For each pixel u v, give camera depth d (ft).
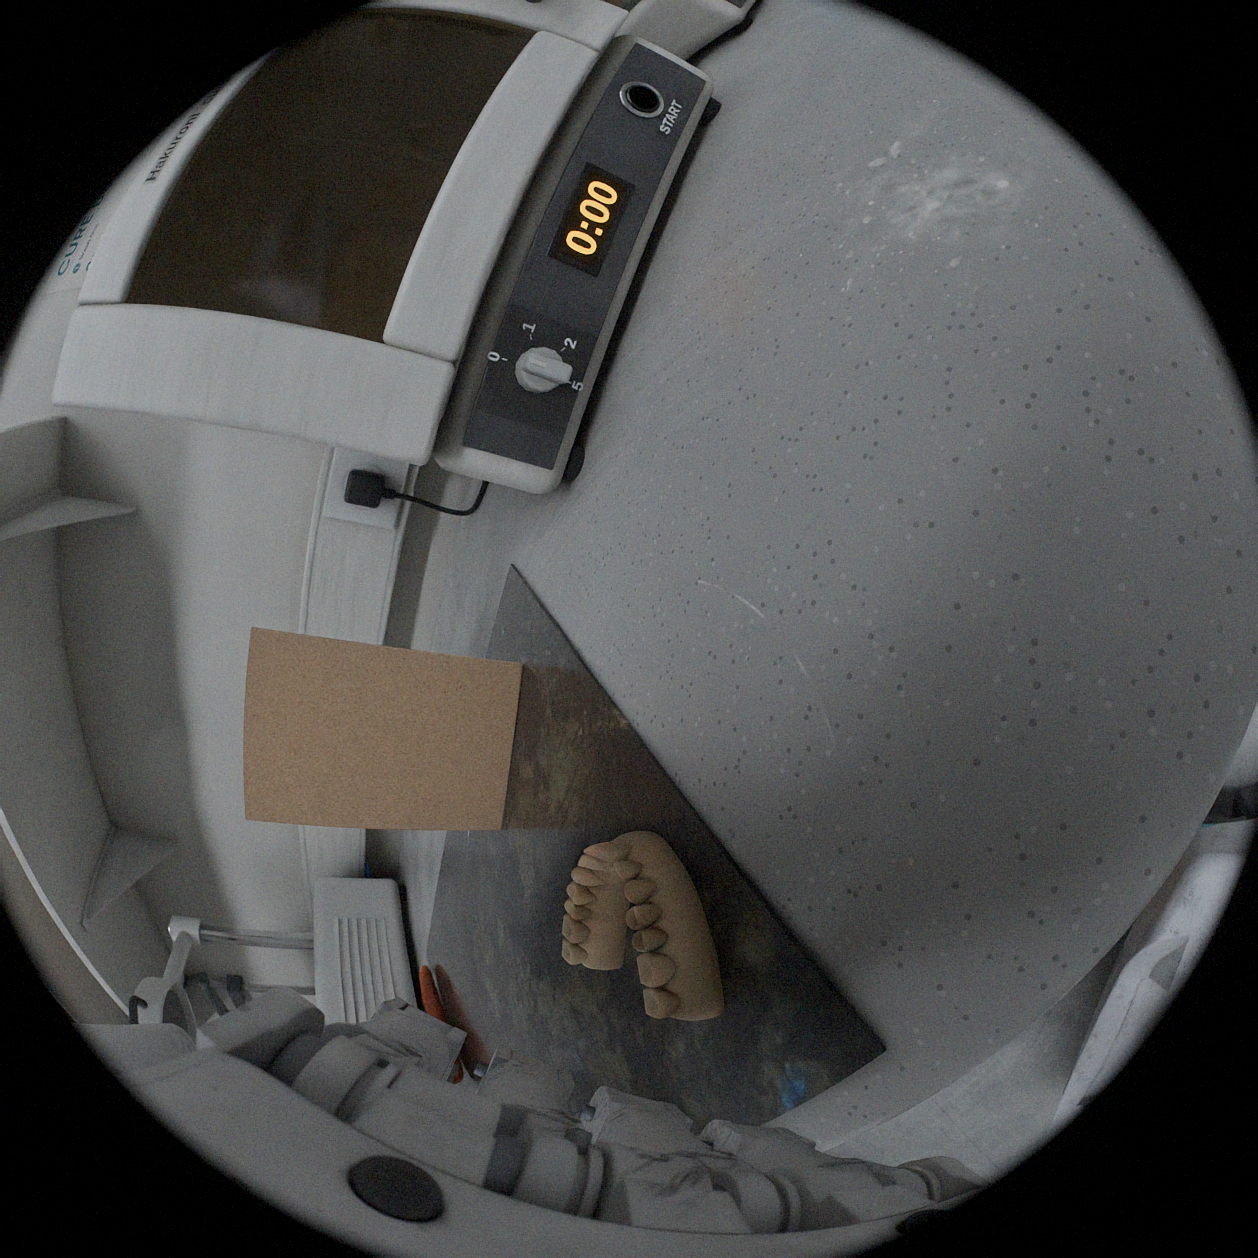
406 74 0.500
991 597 0.234
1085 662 0.179
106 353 0.335
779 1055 0.277
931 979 0.211
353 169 0.829
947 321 0.258
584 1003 0.532
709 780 0.430
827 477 0.357
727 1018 0.332
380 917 1.892
